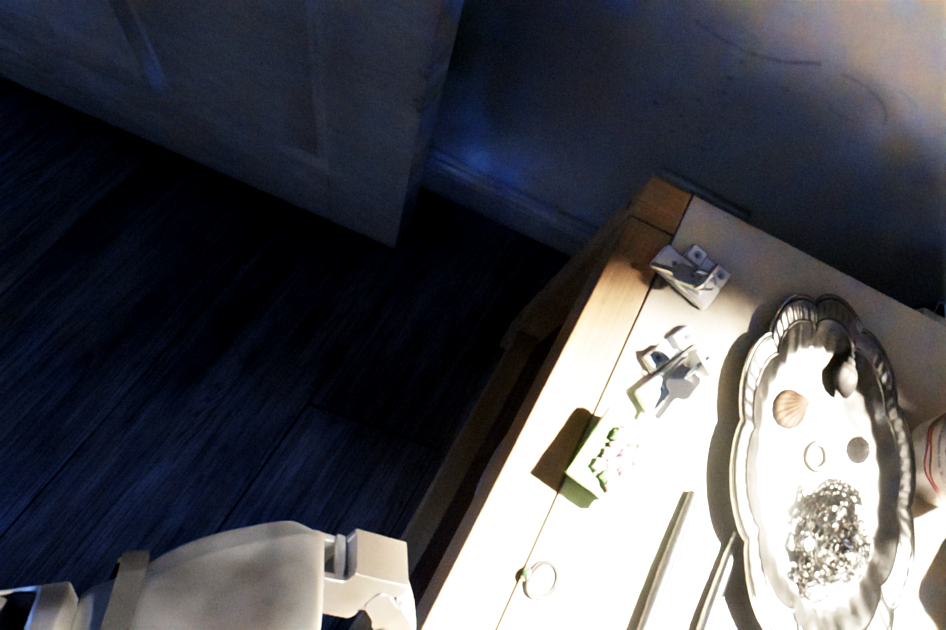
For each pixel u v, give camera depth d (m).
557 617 0.464
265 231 1.068
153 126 0.981
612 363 0.552
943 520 0.638
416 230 1.173
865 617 0.551
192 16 0.707
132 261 0.976
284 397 0.993
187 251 1.011
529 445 0.499
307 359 1.025
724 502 0.549
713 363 0.594
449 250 1.185
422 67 0.658
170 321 0.968
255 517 0.925
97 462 0.876
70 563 0.830
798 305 0.640
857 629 0.544
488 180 1.134
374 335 1.079
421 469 1.036
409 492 1.017
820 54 0.699
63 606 0.270
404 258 1.146
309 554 0.332
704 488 0.546
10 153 0.962
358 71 0.697
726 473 0.559
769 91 0.768
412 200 1.010
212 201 1.051
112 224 0.982
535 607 0.460
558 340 0.583
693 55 0.754
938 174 0.807
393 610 0.370
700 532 0.531
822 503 0.567
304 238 1.089
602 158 0.992
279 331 1.023
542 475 0.495
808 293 0.671
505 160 1.079
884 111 0.743
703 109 0.829
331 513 0.965
